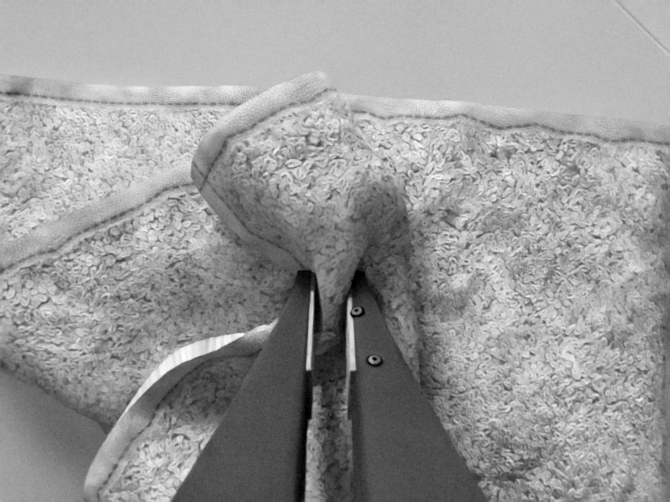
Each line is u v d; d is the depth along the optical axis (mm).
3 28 176
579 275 166
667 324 175
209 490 94
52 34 177
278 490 94
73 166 169
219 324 161
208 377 157
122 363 157
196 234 155
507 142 167
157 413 155
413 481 96
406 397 113
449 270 161
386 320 150
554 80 182
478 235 161
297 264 152
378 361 121
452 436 162
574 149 169
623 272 168
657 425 168
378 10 179
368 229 140
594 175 169
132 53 178
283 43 179
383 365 120
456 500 93
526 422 160
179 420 156
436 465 99
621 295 167
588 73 182
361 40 179
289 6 178
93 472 154
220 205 149
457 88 181
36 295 154
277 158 134
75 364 154
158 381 152
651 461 165
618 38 182
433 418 108
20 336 153
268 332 149
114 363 157
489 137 166
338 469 142
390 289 151
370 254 151
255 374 117
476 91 181
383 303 152
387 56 180
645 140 170
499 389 160
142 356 159
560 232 167
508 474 161
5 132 172
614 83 183
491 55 181
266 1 178
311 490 143
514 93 182
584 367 163
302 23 179
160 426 155
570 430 161
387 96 181
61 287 155
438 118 166
